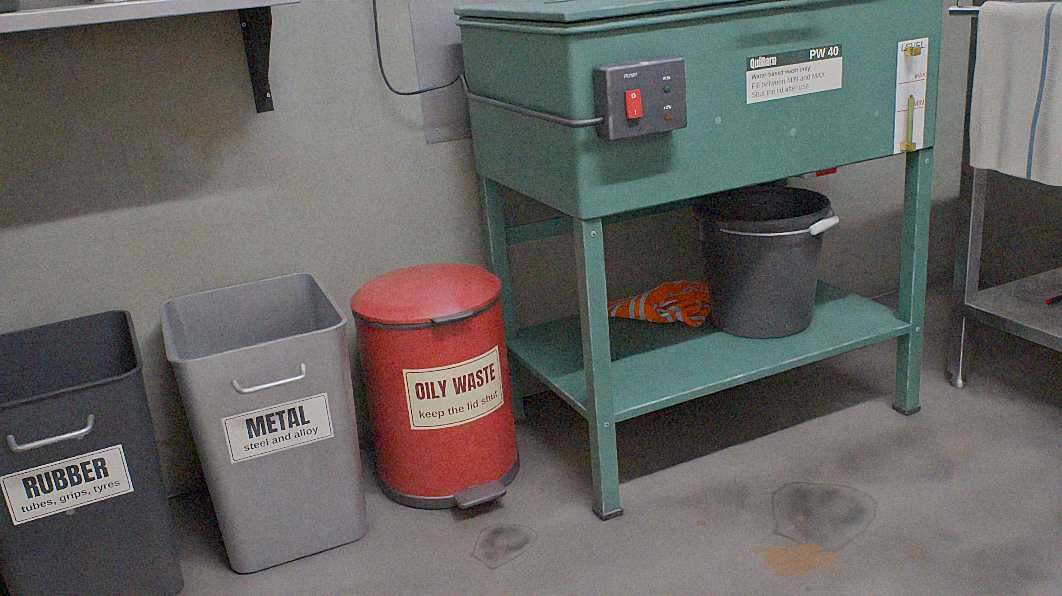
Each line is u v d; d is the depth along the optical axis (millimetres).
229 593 1586
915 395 1954
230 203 1792
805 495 1714
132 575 1537
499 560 1609
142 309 1777
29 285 1684
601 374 1602
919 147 1753
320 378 1565
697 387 1705
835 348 1821
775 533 1614
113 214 1710
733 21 1511
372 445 2034
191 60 1694
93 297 1735
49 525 1450
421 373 1679
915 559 1517
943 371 2133
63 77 1616
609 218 2041
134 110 1677
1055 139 1590
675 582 1514
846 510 1660
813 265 1850
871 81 1665
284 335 1857
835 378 2146
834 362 2225
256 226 1824
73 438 1426
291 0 1475
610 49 1433
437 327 1653
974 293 1981
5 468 1395
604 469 1661
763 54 1553
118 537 1506
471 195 1996
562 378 1789
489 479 1791
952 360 2045
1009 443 1822
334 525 1666
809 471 1789
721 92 1539
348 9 1785
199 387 1487
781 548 1574
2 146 1606
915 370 1933
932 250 2629
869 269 2547
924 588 1450
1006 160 1689
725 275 1861
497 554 1625
